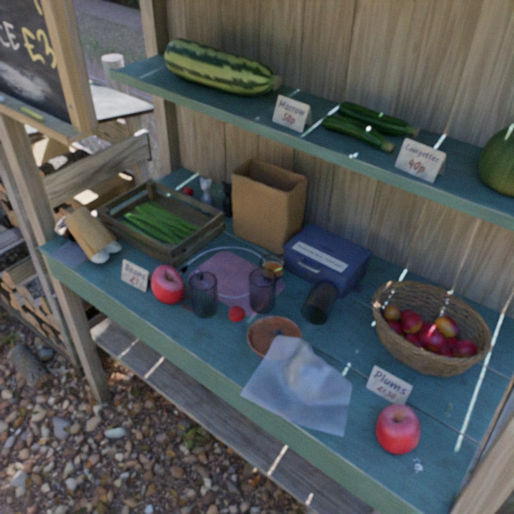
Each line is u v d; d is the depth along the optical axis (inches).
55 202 61.82
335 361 43.64
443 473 36.12
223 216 55.98
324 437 38.16
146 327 48.50
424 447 37.63
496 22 35.88
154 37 56.02
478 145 41.31
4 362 84.11
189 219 58.76
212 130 60.89
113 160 66.40
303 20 45.60
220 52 47.23
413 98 42.74
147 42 57.16
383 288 45.61
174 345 45.53
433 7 38.00
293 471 55.31
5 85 40.49
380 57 42.70
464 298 49.74
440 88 40.85
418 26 39.41
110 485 68.80
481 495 30.51
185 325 46.59
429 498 34.75
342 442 37.86
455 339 43.45
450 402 40.64
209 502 66.69
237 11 49.52
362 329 46.48
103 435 73.62
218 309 48.19
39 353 85.28
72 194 63.38
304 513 66.03
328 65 46.25
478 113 39.97
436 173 36.42
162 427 75.53
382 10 40.53
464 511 32.45
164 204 61.04
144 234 55.76
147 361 66.48
